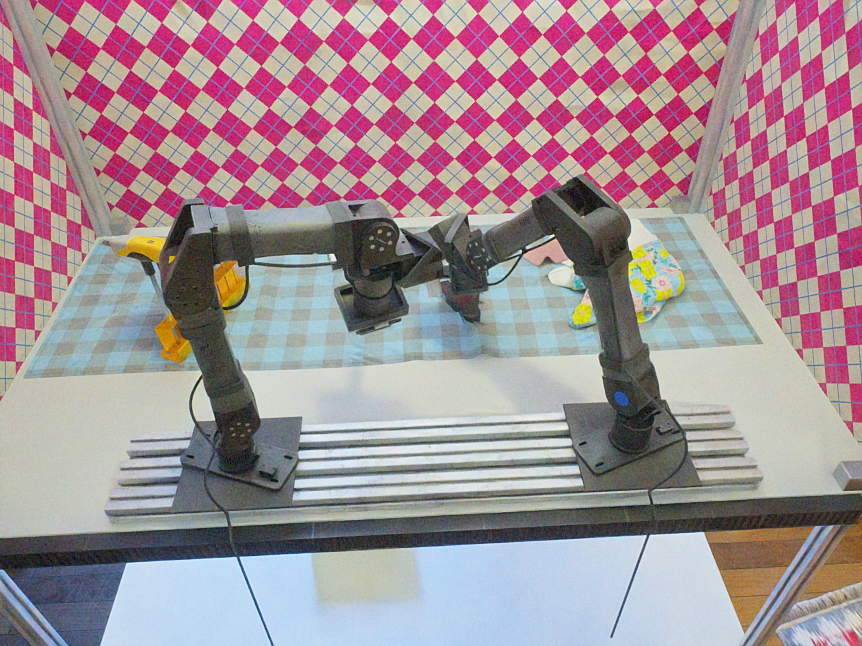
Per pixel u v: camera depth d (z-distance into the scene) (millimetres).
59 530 1067
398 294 1046
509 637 1612
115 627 1644
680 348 1365
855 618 1864
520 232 1046
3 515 1089
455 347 1374
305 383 1306
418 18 1435
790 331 1374
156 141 1587
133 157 1610
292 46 1460
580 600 1679
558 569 1743
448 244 1191
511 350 1368
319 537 1055
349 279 943
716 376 1305
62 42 1430
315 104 1547
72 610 1914
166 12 1401
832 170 1215
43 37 1421
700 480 1067
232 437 1015
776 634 1836
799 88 1305
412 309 1471
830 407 1241
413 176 1682
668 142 1656
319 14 1419
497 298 1496
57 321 1457
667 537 1809
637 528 1086
